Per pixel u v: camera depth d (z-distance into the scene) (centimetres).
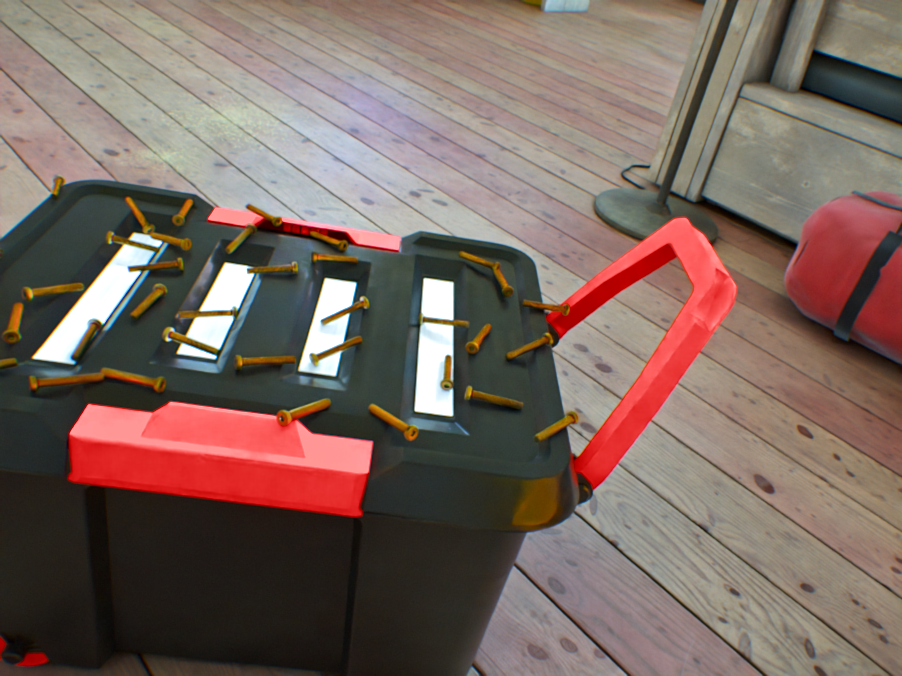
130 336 54.7
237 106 186.2
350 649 61.6
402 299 65.8
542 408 55.5
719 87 171.8
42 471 46.7
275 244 69.9
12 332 51.2
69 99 170.4
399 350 59.3
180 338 54.8
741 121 171.1
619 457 56.5
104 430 47.3
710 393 117.2
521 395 57.3
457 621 59.2
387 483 48.3
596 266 147.5
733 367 125.0
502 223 156.6
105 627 61.4
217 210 74.6
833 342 138.8
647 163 206.8
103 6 240.7
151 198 72.6
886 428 118.1
